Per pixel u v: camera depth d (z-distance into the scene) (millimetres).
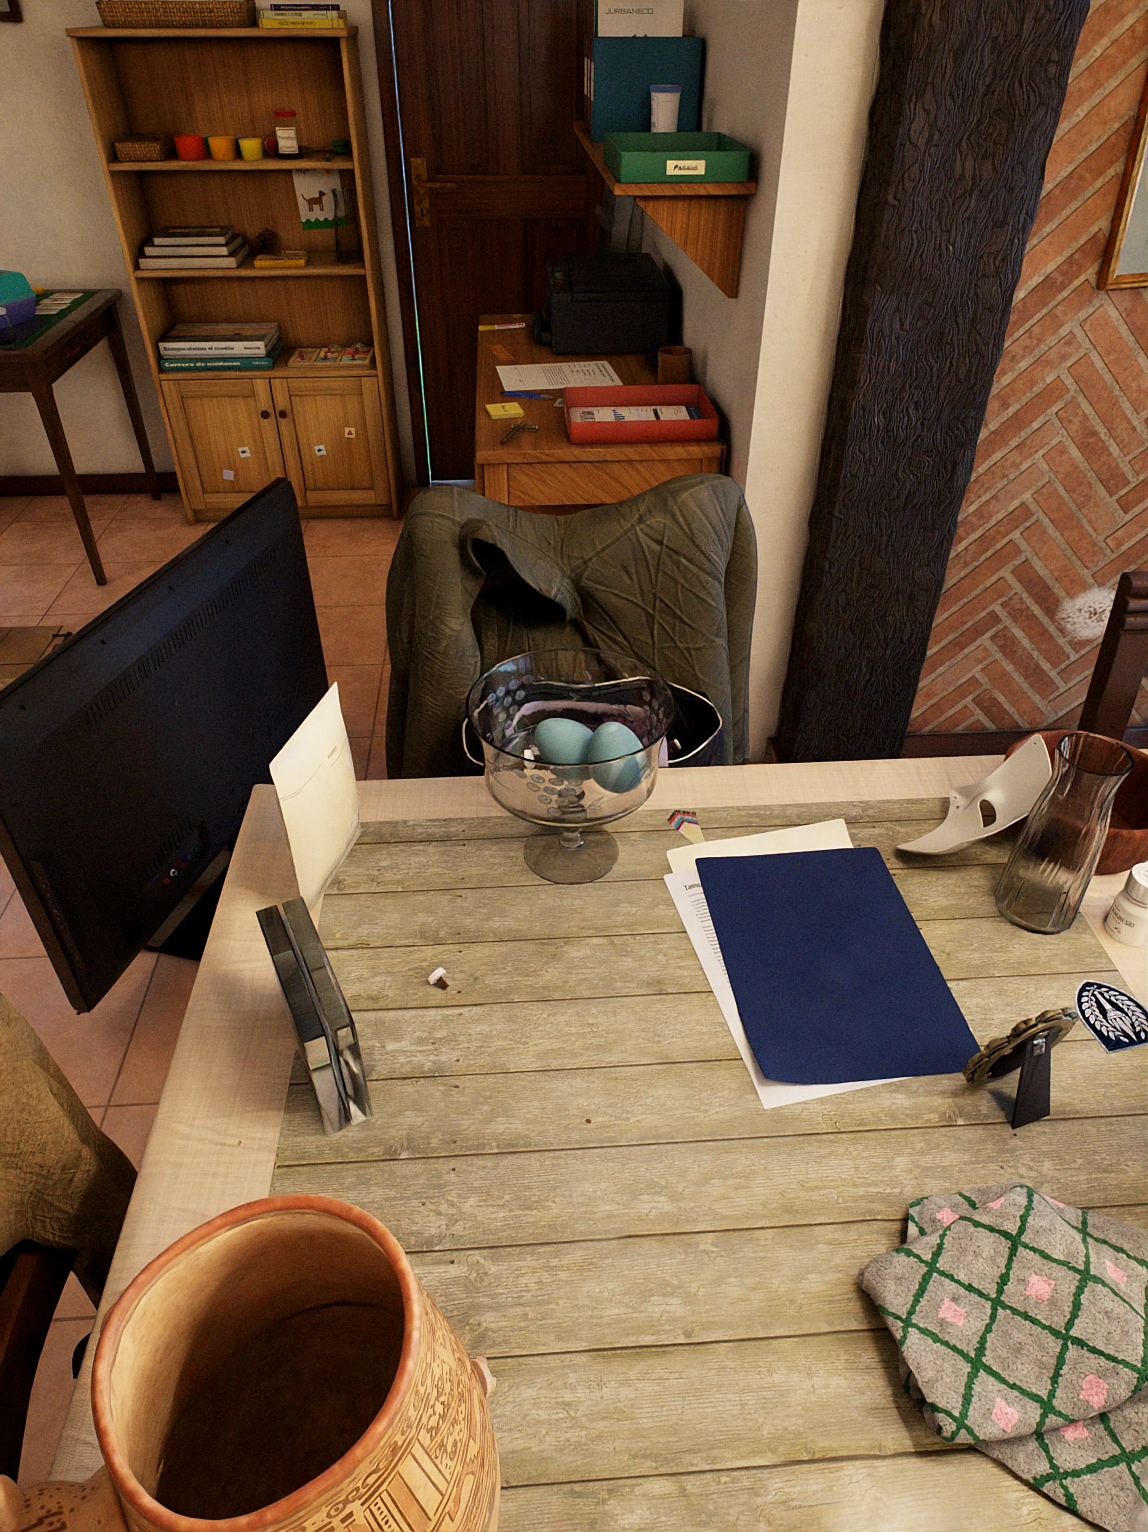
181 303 3460
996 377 1967
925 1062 909
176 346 3295
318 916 1054
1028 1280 717
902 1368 703
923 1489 651
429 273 3505
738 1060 912
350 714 2688
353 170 3258
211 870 2192
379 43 3075
